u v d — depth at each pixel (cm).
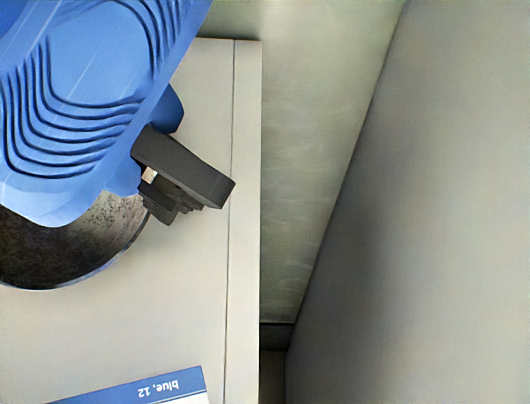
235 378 37.1
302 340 83.3
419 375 37.2
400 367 40.9
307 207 66.0
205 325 38.2
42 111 20.5
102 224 39.6
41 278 37.0
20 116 20.7
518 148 26.3
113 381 36.6
